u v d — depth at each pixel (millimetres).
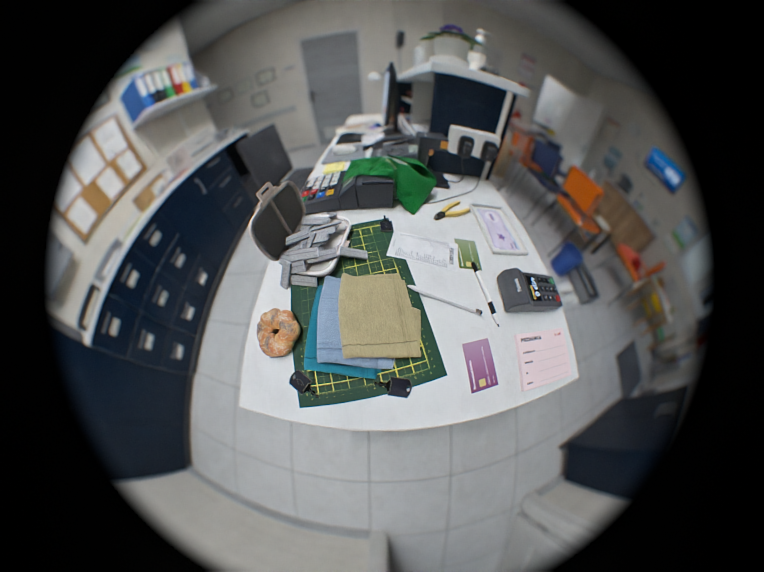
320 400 224
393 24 843
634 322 752
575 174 771
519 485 421
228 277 1245
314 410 218
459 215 422
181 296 767
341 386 236
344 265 346
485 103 302
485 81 237
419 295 309
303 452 648
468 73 230
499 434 647
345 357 226
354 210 437
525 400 201
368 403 225
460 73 235
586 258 1261
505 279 284
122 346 268
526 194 1832
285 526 296
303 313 297
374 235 384
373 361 240
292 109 1985
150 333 482
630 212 842
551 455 471
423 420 208
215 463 488
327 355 234
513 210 1604
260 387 230
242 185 1336
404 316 281
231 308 1095
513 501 361
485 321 281
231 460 536
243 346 953
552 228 1487
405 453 657
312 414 214
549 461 451
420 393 230
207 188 913
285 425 724
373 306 279
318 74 1531
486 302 299
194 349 833
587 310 955
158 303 571
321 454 651
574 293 1053
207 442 560
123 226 376
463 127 383
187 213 771
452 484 526
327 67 1447
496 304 296
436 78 267
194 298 886
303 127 2340
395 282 316
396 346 251
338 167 564
